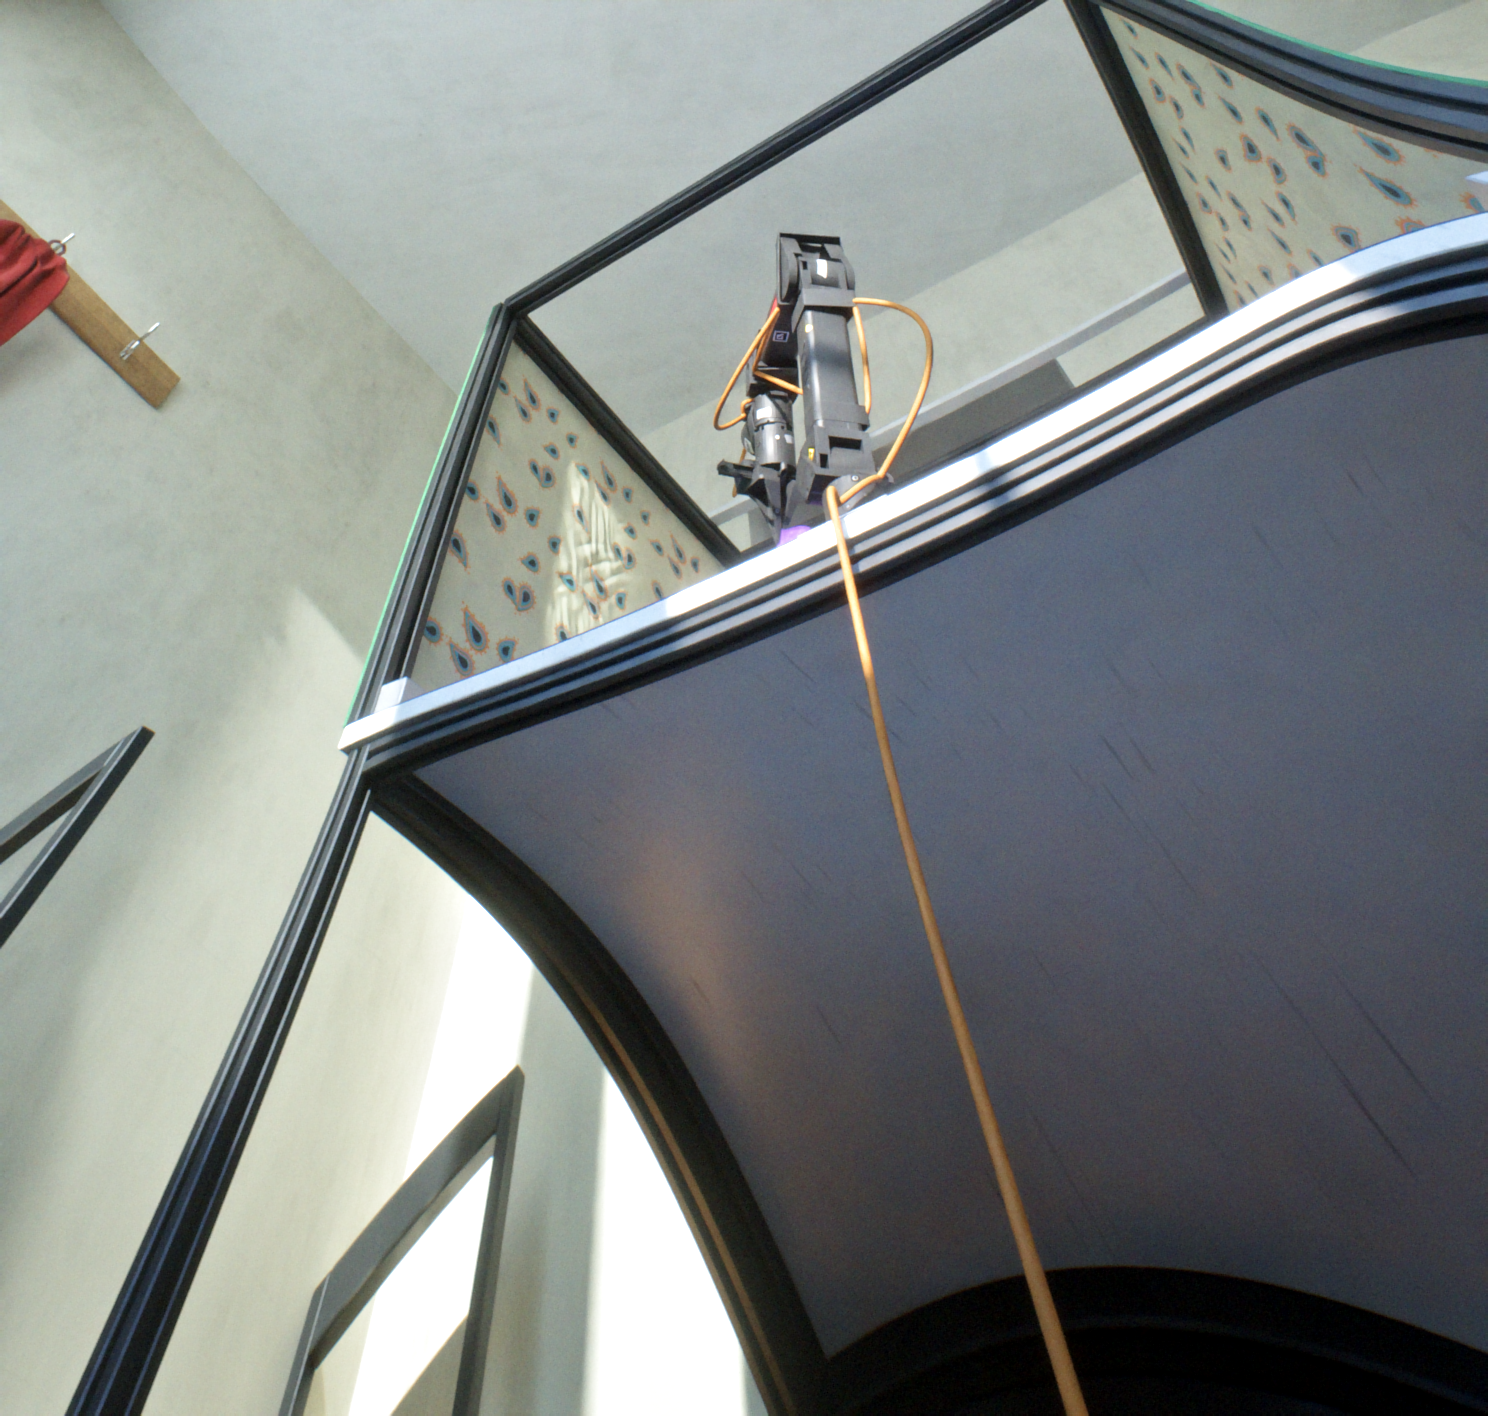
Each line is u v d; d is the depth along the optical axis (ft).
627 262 8.141
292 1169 4.681
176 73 7.402
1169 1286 3.226
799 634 2.356
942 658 2.411
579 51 7.274
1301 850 2.637
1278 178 3.355
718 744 2.605
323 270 8.030
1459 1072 2.800
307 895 2.346
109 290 5.707
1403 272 1.842
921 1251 3.384
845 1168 3.335
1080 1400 1.187
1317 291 1.881
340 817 2.459
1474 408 1.986
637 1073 3.070
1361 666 2.350
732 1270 3.260
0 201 5.216
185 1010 4.414
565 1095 4.680
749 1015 3.176
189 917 4.452
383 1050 5.023
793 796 2.735
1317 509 2.146
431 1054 5.224
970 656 2.409
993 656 2.411
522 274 8.211
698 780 2.699
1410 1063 2.826
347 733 2.689
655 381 8.723
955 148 7.604
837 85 7.372
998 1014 3.064
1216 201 4.289
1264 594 2.281
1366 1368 3.107
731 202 7.858
